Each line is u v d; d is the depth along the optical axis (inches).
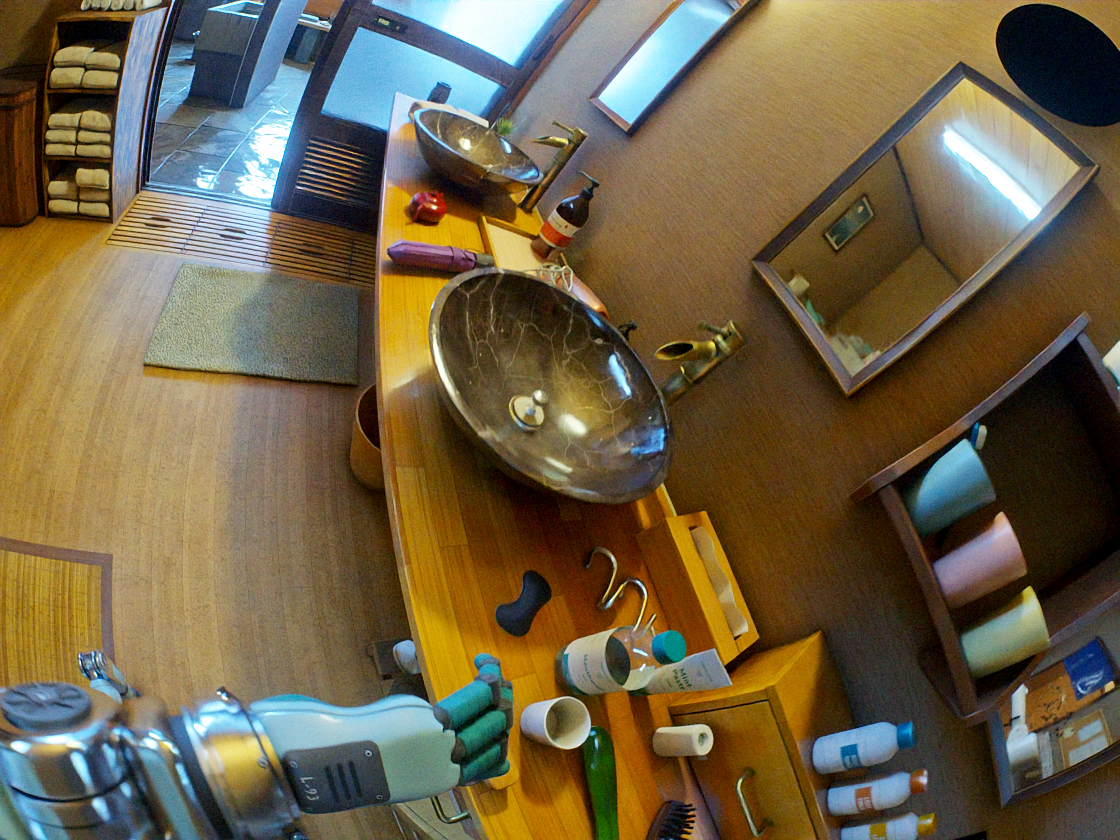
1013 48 8.43
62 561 15.59
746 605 25.18
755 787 14.59
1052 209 10.62
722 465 28.06
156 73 25.06
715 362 26.30
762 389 26.25
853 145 20.92
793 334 24.76
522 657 17.13
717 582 23.92
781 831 12.59
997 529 9.55
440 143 31.85
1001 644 8.14
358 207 66.31
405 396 21.75
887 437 19.72
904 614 17.26
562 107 48.63
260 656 27.32
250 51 54.33
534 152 52.53
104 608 17.54
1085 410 9.76
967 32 11.91
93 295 27.69
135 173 33.83
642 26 37.65
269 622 29.95
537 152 51.87
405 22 40.78
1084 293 10.19
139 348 31.73
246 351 43.08
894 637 17.37
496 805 11.74
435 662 14.64
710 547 24.48
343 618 35.43
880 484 12.69
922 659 14.84
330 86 44.83
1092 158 7.36
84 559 17.88
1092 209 8.77
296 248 58.16
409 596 15.84
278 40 63.57
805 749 13.90
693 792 16.57
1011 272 13.84
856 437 21.18
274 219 57.54
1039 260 12.32
